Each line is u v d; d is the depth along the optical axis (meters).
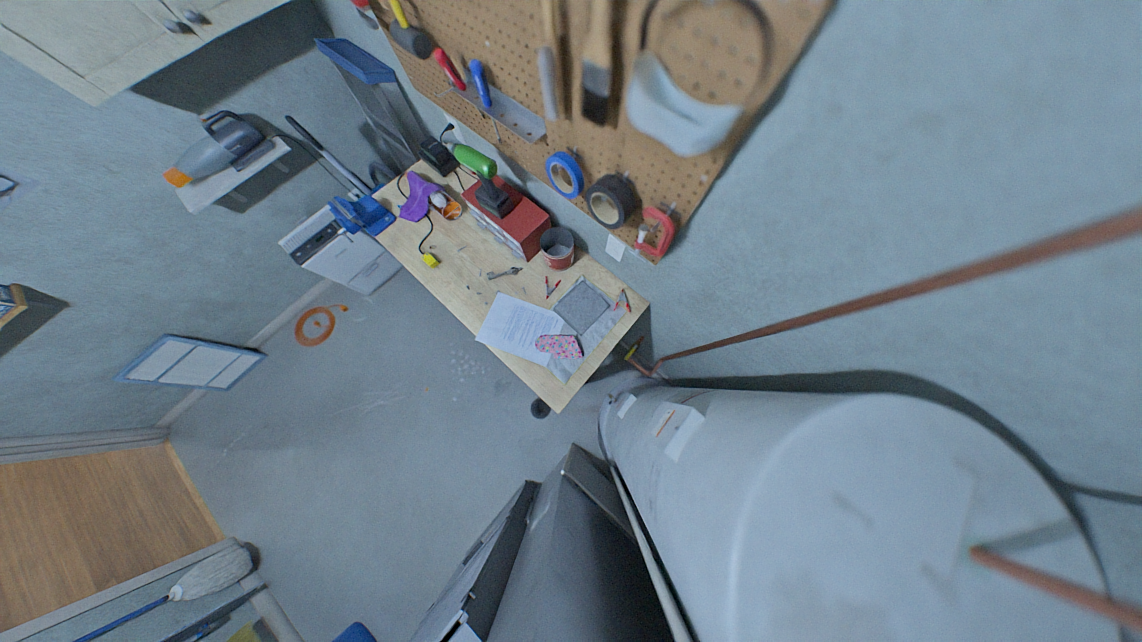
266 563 1.415
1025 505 0.318
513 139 0.759
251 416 1.655
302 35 1.088
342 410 1.687
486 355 1.824
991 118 0.215
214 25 0.762
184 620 1.079
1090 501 0.385
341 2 0.873
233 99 1.050
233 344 1.653
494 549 0.908
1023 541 0.303
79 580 1.330
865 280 0.402
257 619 1.259
